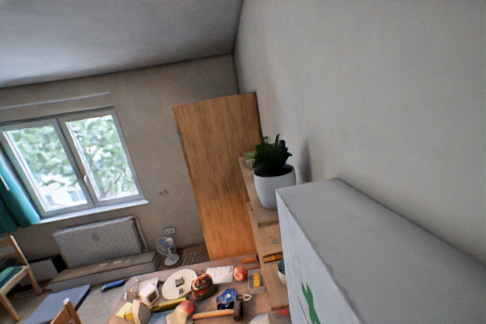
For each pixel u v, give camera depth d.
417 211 0.275
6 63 1.640
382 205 0.334
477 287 0.191
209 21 1.439
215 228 1.608
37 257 2.909
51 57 1.640
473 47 0.189
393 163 0.299
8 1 0.938
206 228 1.601
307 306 0.359
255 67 1.212
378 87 0.302
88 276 2.587
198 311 1.242
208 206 1.550
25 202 2.588
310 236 0.292
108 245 2.798
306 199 0.396
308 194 0.414
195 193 1.514
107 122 4.047
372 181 0.352
